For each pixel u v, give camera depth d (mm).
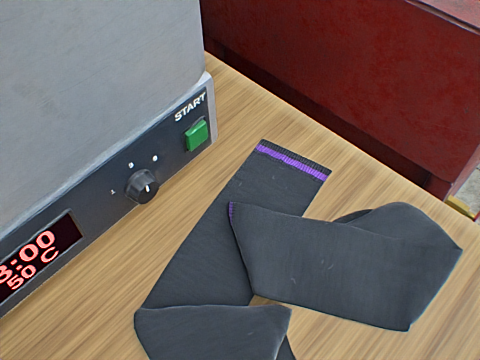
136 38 274
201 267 362
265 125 445
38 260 318
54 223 308
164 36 290
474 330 334
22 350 331
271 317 322
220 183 409
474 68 516
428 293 338
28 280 322
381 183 406
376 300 341
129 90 294
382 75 613
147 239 379
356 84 656
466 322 338
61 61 243
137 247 375
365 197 398
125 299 351
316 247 355
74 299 351
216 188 406
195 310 327
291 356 324
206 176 413
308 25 650
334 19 611
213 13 784
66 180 303
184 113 349
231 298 348
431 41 532
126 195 346
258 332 316
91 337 335
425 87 578
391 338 332
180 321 323
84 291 355
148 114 322
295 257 355
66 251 334
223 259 366
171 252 372
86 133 287
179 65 317
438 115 590
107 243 377
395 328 333
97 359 327
